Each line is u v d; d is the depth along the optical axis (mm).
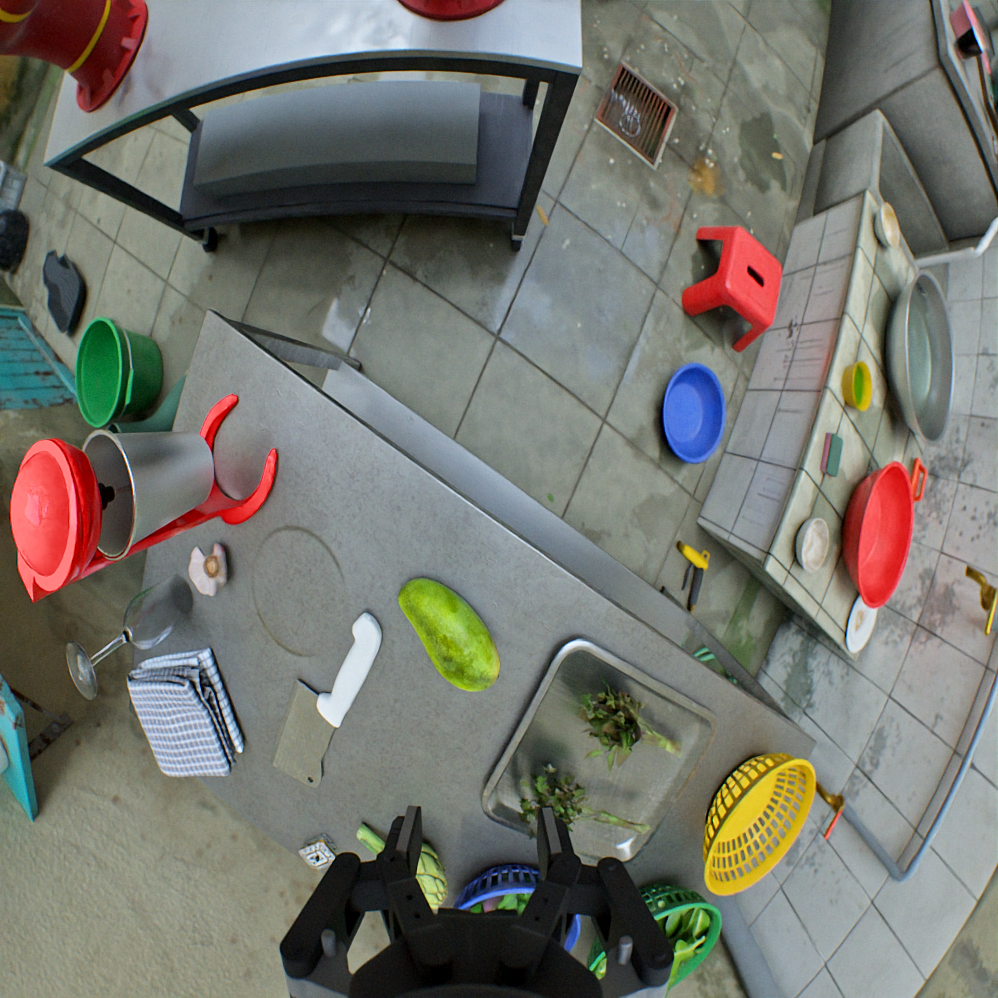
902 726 656
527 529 1077
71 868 275
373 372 1223
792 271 1122
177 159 1115
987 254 559
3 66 656
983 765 333
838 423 831
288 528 499
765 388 1129
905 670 715
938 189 681
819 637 1120
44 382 1006
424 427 1044
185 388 476
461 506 498
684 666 528
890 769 640
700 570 1275
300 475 491
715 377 1149
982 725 369
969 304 667
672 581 1310
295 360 750
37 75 920
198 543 500
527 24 440
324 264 1183
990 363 564
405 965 96
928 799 472
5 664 369
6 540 512
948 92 415
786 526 860
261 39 432
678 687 532
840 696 934
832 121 981
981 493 566
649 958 90
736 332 1215
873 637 883
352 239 1176
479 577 508
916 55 483
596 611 515
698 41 1083
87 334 946
